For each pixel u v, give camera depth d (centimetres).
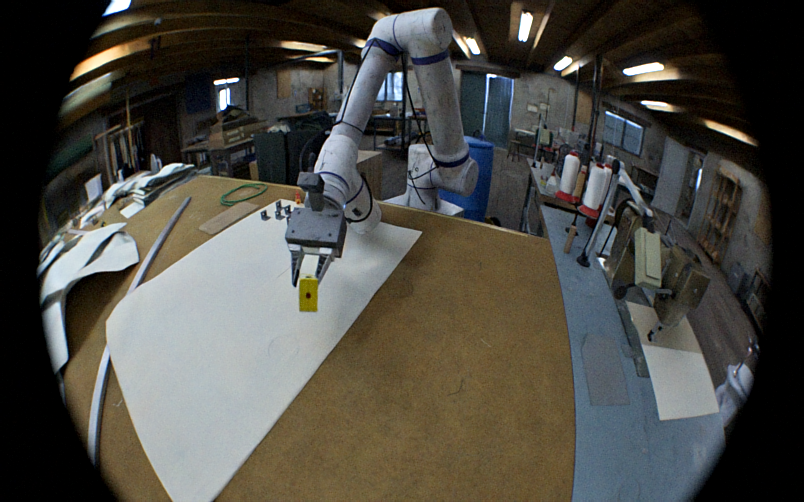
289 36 407.9
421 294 62.1
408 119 525.2
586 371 41.2
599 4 142.5
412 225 92.2
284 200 109.2
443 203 135.8
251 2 208.5
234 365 40.0
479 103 753.2
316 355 45.4
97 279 47.2
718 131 167.6
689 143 347.0
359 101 70.4
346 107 70.7
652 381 34.2
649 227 36.6
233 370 39.0
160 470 16.5
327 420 34.9
